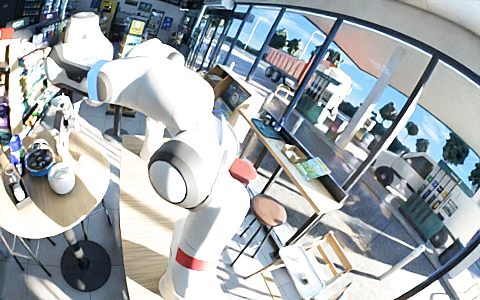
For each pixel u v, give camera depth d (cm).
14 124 98.9
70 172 50.6
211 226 33.8
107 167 75.6
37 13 194.5
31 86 129.2
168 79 26.4
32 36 112.6
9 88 78.3
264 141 186.9
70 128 58.5
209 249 37.7
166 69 26.9
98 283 102.0
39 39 116.6
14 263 60.7
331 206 144.4
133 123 281.2
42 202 44.9
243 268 180.7
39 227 38.5
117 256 129.6
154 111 28.0
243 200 34.7
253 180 180.2
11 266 56.8
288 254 125.1
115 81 25.7
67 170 49.4
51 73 23.4
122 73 25.7
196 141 28.3
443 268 79.7
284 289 177.7
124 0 563.3
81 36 28.9
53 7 258.0
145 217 84.5
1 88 69.7
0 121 80.7
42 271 77.1
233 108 272.2
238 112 246.0
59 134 55.5
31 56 110.5
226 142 33.5
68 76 24.1
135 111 293.6
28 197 39.4
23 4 146.0
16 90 91.3
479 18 41.9
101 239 131.9
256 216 146.4
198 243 36.7
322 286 111.9
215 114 39.1
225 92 306.1
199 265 39.0
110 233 141.2
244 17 309.0
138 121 291.7
